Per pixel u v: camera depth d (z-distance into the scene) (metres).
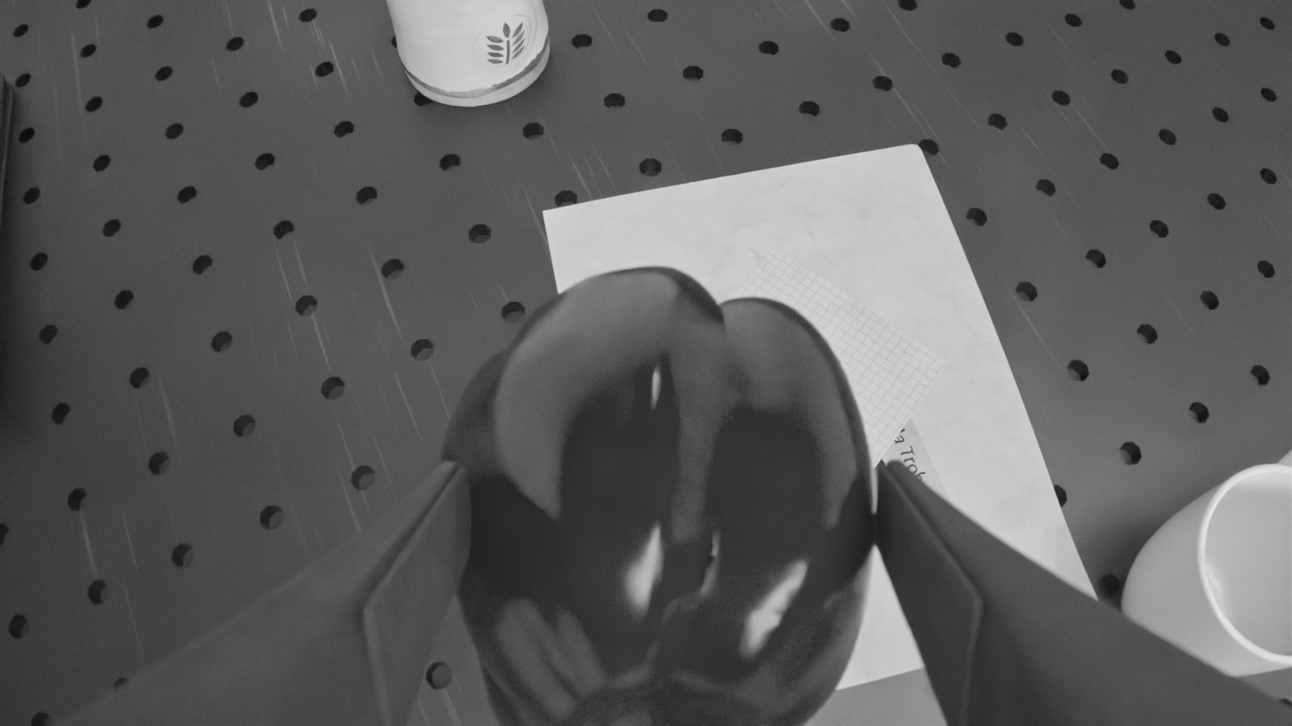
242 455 0.452
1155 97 0.594
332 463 0.455
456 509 0.152
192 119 0.536
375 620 0.106
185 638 0.411
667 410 0.153
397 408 0.470
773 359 0.175
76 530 0.427
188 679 0.082
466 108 0.550
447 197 0.524
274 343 0.479
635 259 0.514
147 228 0.503
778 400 0.165
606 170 0.538
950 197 0.547
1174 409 0.500
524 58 0.536
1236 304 0.532
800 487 0.153
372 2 0.583
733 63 0.577
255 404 0.464
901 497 0.150
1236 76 0.610
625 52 0.575
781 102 0.567
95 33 0.562
